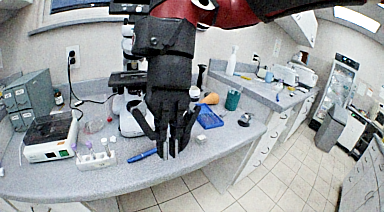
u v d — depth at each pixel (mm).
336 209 571
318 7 92
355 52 1274
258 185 1070
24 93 211
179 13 163
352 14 767
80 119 433
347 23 1137
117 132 425
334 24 1550
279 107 580
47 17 298
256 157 885
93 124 429
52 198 143
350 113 1380
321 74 2251
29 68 318
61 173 213
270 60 1489
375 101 900
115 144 373
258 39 1186
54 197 148
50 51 383
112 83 349
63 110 451
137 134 413
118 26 559
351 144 1322
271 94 726
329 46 1879
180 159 375
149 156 363
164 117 198
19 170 116
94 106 541
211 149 431
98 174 263
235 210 840
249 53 1207
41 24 288
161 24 159
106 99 621
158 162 350
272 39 1321
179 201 883
